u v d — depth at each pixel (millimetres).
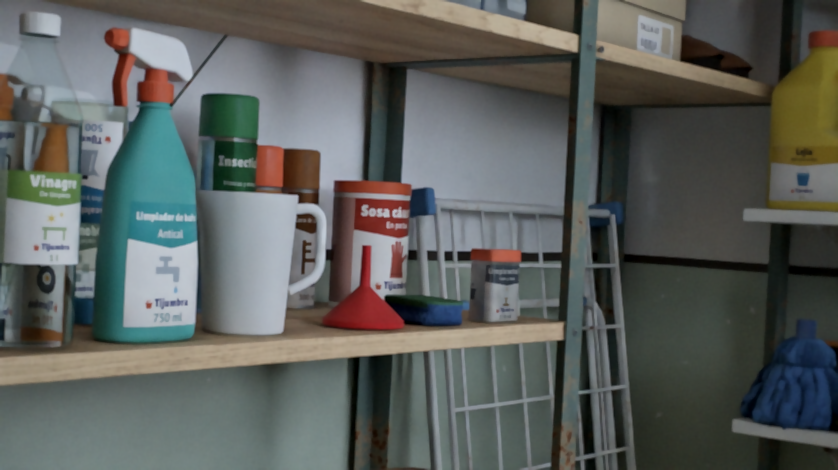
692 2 2321
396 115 1876
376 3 1341
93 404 1529
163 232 1176
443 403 2055
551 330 1626
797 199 2000
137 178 1160
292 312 1596
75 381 1507
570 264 1643
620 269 2372
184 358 1163
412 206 1907
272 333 1297
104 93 1520
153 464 1604
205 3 1390
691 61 1994
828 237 2007
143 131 1176
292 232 1310
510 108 2159
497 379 2165
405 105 1869
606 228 2381
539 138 2228
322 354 1302
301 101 1775
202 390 1661
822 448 2025
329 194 1827
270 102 1729
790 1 2173
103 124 1307
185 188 1201
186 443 1644
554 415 1693
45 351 1073
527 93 2195
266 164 1599
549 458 2300
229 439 1702
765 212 1964
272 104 1732
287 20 1486
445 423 2061
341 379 1866
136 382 1577
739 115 2259
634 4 1836
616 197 2380
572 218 1642
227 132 1509
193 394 1649
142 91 1185
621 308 2291
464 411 1947
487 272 1581
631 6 1837
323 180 1816
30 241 1064
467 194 2077
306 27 1535
